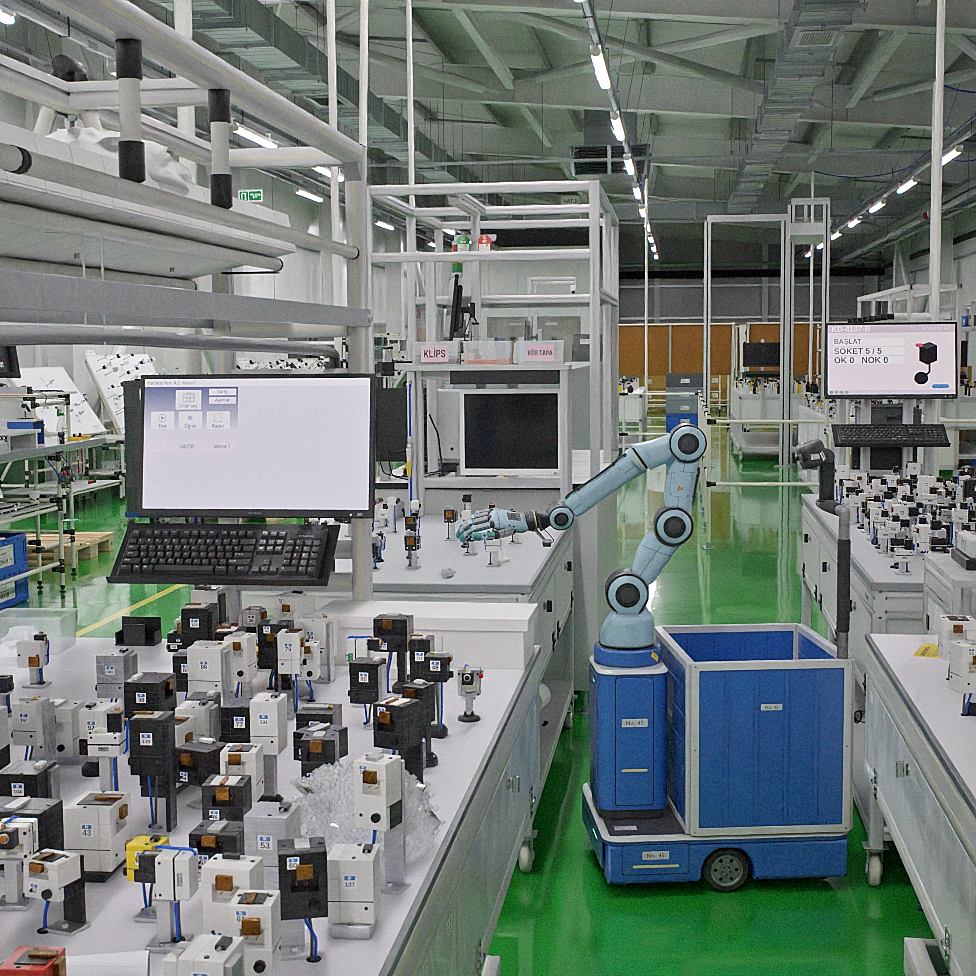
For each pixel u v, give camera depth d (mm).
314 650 2790
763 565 10406
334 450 3186
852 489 5549
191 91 2402
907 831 2804
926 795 2589
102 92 2422
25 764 2059
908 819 2792
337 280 6102
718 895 4200
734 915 4053
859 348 6292
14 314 2320
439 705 2549
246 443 3212
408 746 2114
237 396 3220
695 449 4271
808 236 18474
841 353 6301
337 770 2144
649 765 4298
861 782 4598
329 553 3123
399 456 6270
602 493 4328
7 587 8951
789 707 4152
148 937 1695
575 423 12253
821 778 4178
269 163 3249
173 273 3105
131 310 1858
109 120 2597
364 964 1616
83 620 8534
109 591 9543
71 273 2611
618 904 4140
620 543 11618
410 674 2758
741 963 3739
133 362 16776
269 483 3201
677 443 4275
